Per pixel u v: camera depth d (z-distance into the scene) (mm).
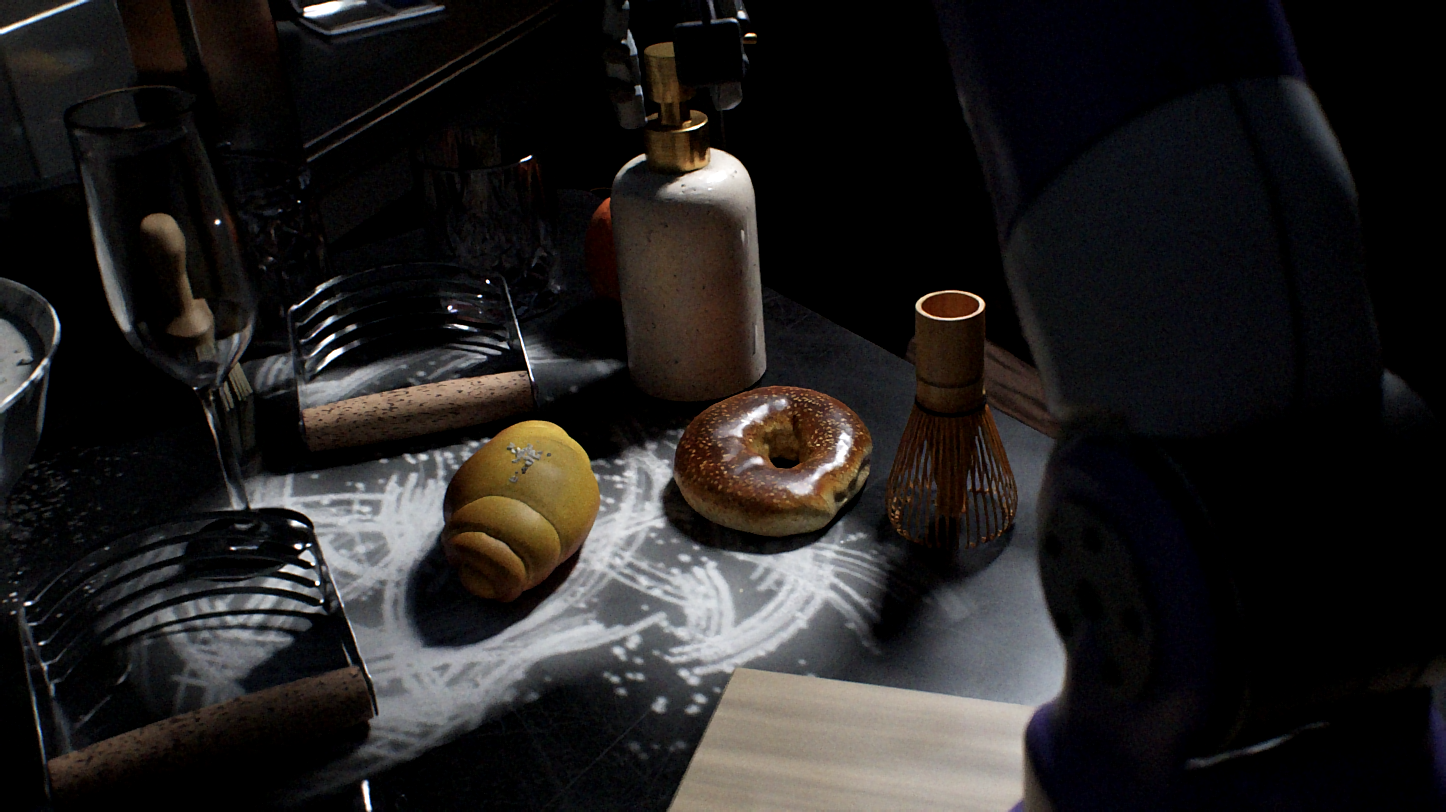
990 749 614
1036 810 382
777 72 2351
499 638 713
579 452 781
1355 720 350
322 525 800
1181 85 324
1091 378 337
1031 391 2041
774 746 623
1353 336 331
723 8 731
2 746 674
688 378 871
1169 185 321
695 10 637
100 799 623
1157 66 325
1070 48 330
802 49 2370
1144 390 329
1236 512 318
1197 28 326
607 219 929
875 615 711
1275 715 328
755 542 765
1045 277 339
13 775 658
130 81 994
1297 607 318
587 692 678
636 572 750
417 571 760
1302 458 327
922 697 642
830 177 2413
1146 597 327
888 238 2299
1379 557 323
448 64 1489
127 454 872
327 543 786
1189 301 322
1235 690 322
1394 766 350
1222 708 328
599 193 2236
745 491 762
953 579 730
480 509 727
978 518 738
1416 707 354
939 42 2339
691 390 875
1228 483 321
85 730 679
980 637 693
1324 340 327
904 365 904
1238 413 327
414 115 1452
